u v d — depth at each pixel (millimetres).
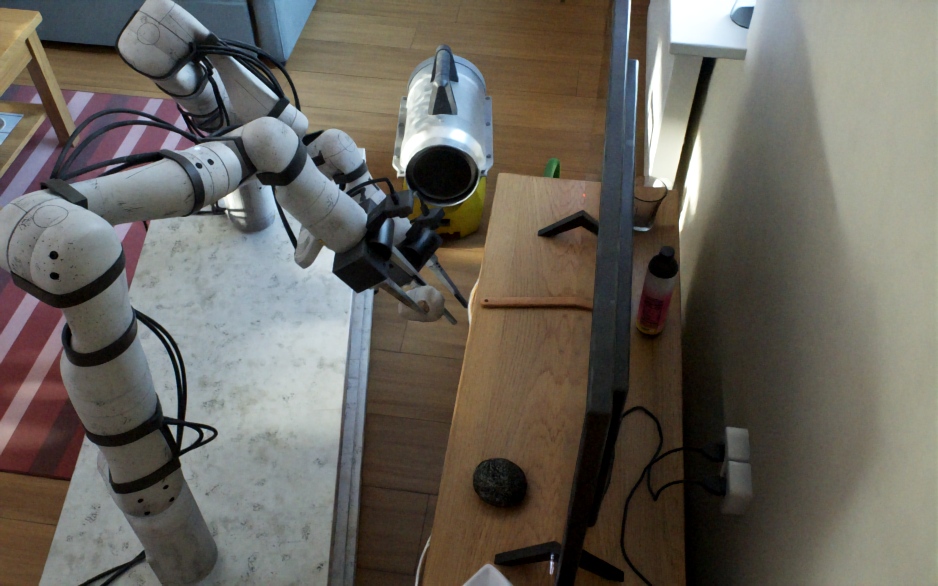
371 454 2096
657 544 1402
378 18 3346
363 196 1315
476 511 1437
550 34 3286
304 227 1274
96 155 2795
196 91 1421
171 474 1161
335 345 1699
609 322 913
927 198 806
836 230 1060
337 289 1794
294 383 1639
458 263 2509
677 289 1761
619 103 1160
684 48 1764
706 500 1657
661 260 1547
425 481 2050
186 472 1514
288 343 1701
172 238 1885
